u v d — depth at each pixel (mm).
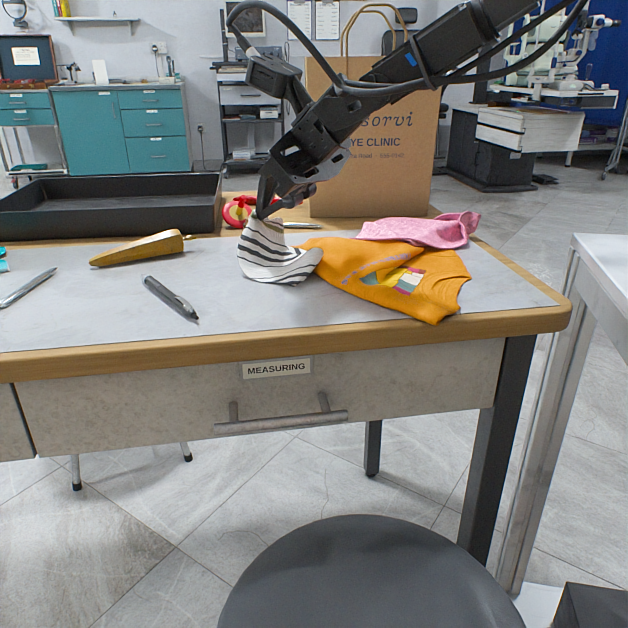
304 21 4570
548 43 429
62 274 620
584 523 1196
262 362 521
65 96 4077
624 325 465
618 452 1409
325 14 4571
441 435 1478
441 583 552
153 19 4404
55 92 4054
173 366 474
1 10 4207
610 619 739
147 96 4171
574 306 629
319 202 818
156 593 1050
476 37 402
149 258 667
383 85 448
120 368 466
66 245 719
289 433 1493
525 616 847
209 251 689
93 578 1081
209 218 748
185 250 693
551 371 675
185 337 478
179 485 1315
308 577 560
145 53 4509
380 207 824
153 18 4401
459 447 1432
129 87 4101
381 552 588
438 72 426
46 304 544
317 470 1358
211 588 1058
